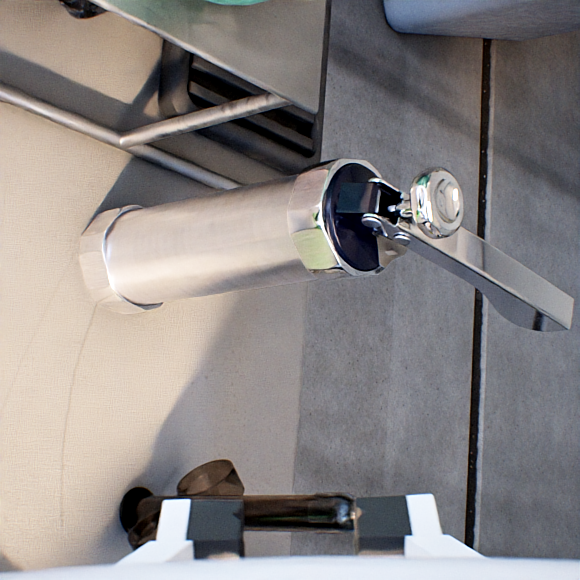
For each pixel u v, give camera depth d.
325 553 2.008
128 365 0.761
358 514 0.235
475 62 2.502
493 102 2.536
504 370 2.455
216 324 0.820
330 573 0.071
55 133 0.738
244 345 0.837
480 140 2.496
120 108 0.778
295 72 0.668
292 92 0.665
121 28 0.786
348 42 2.200
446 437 2.287
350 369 2.105
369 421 2.127
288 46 0.667
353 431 2.093
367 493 2.102
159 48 0.809
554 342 2.609
